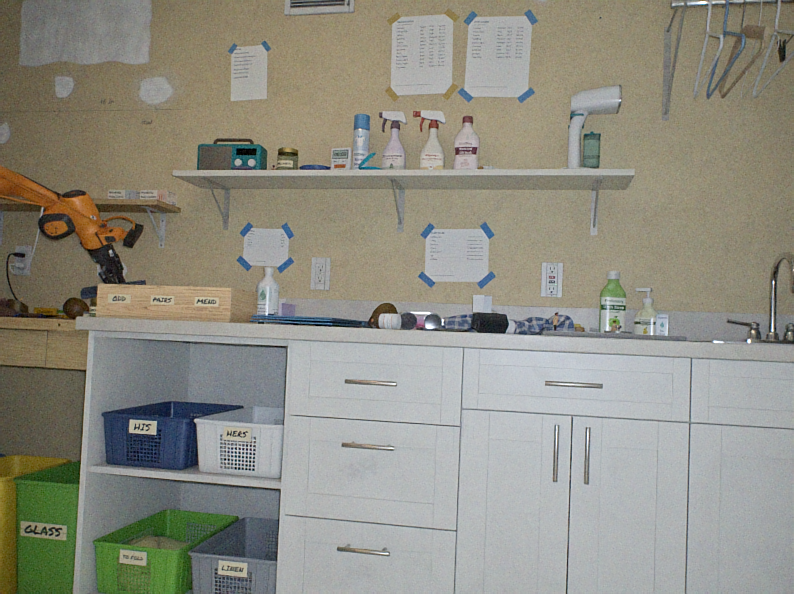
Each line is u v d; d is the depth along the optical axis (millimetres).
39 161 2813
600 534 1769
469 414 1838
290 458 1924
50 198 2187
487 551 1820
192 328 1971
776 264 2151
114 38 2776
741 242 2301
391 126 2427
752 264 2292
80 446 2715
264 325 1931
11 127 2845
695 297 2319
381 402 1884
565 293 2399
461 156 2382
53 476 2447
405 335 1856
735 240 2305
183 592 2097
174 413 2488
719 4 2058
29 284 2793
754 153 2308
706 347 1714
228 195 2648
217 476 2001
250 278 2618
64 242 2773
